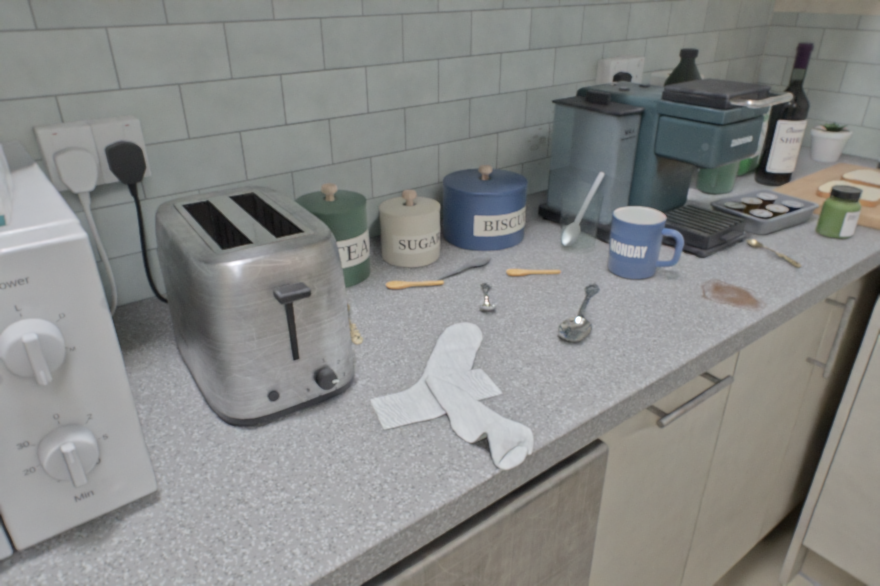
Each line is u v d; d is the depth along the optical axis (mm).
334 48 983
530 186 1373
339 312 682
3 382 463
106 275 897
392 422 680
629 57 1384
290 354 659
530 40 1222
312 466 624
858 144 1640
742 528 1356
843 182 1335
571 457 727
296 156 1009
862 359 1250
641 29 1410
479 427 673
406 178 1159
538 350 814
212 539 545
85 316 481
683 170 1157
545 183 1400
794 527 1709
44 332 447
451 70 1134
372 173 1110
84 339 487
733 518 1290
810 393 1303
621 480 894
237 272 604
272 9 904
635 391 736
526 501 675
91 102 809
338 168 1064
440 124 1162
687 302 931
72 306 473
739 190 1404
